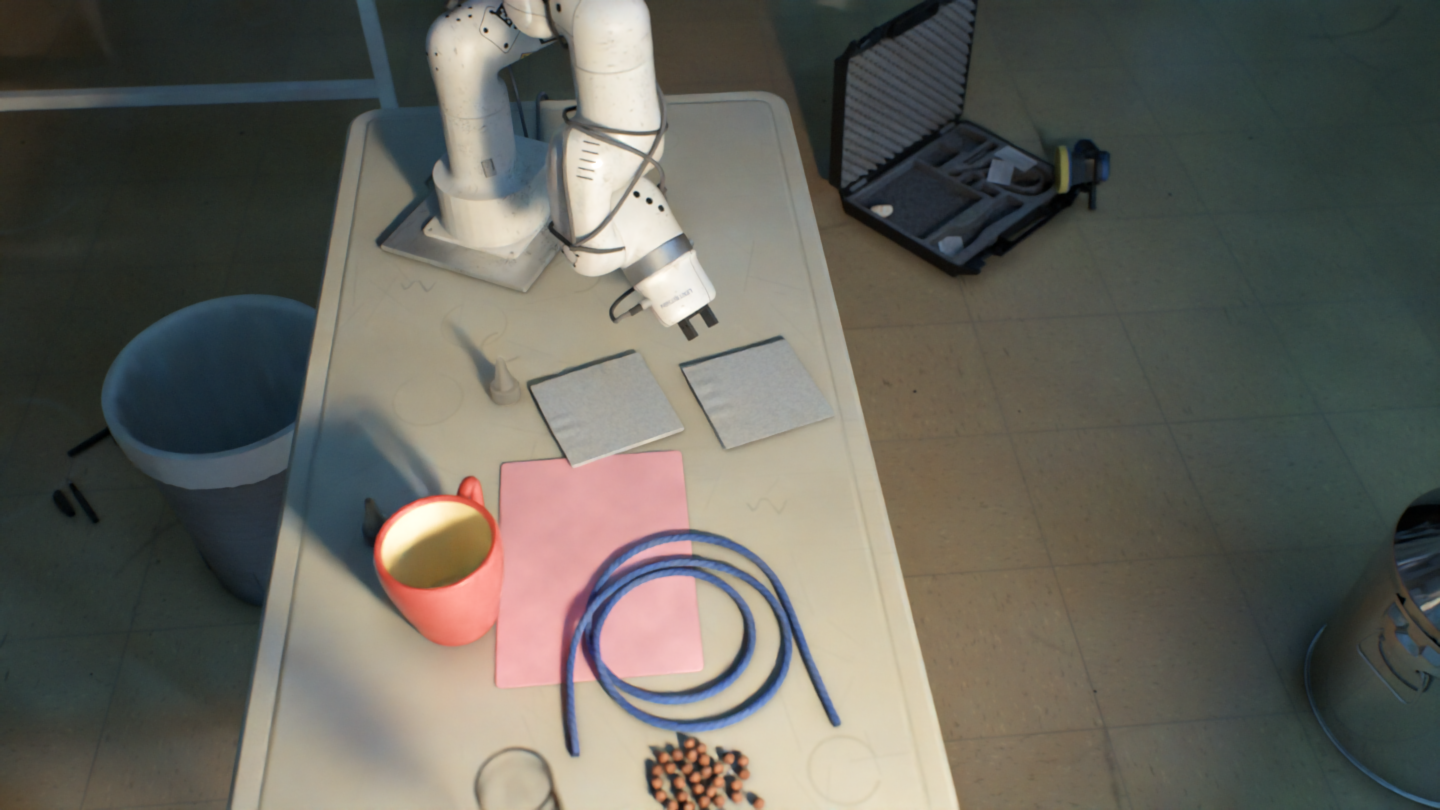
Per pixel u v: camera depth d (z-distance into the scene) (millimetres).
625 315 1285
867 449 1300
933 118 2847
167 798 1798
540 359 1383
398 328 1413
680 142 1667
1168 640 2007
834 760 1059
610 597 1167
